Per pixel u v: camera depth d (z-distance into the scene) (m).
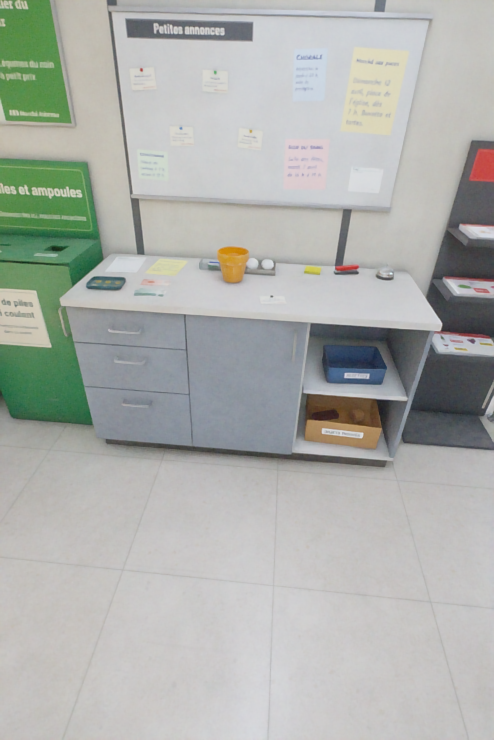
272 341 1.699
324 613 1.523
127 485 1.988
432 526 1.848
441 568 1.683
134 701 1.287
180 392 1.891
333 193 1.875
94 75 1.717
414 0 1.503
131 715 1.258
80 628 1.456
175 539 1.756
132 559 1.675
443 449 2.258
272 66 1.636
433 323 1.569
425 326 1.577
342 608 1.540
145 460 2.125
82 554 1.687
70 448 2.180
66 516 1.834
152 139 1.818
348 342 2.232
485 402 2.453
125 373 1.858
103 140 1.851
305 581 1.621
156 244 2.095
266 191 1.895
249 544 1.747
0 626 1.453
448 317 2.149
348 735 1.234
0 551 1.687
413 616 1.524
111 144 1.857
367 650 1.425
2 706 1.266
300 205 1.910
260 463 2.132
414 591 1.601
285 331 1.668
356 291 1.804
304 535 1.791
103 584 1.587
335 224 1.963
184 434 2.036
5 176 1.949
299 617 1.509
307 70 1.633
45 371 2.134
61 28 1.640
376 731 1.244
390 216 1.922
